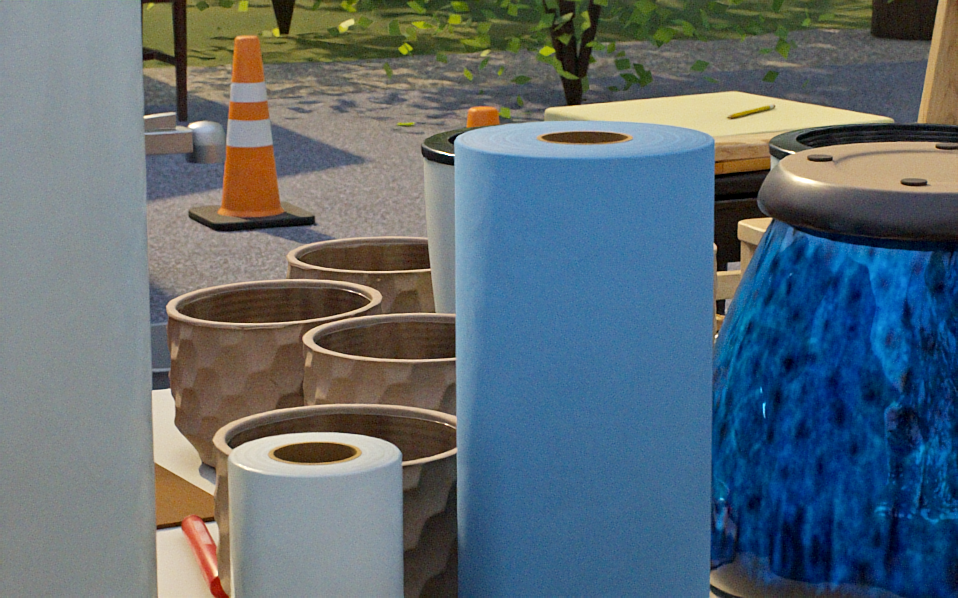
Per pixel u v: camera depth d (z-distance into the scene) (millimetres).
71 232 1207
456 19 8592
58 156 1197
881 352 1431
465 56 10625
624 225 1289
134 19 1228
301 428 1510
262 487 1285
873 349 1433
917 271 1435
